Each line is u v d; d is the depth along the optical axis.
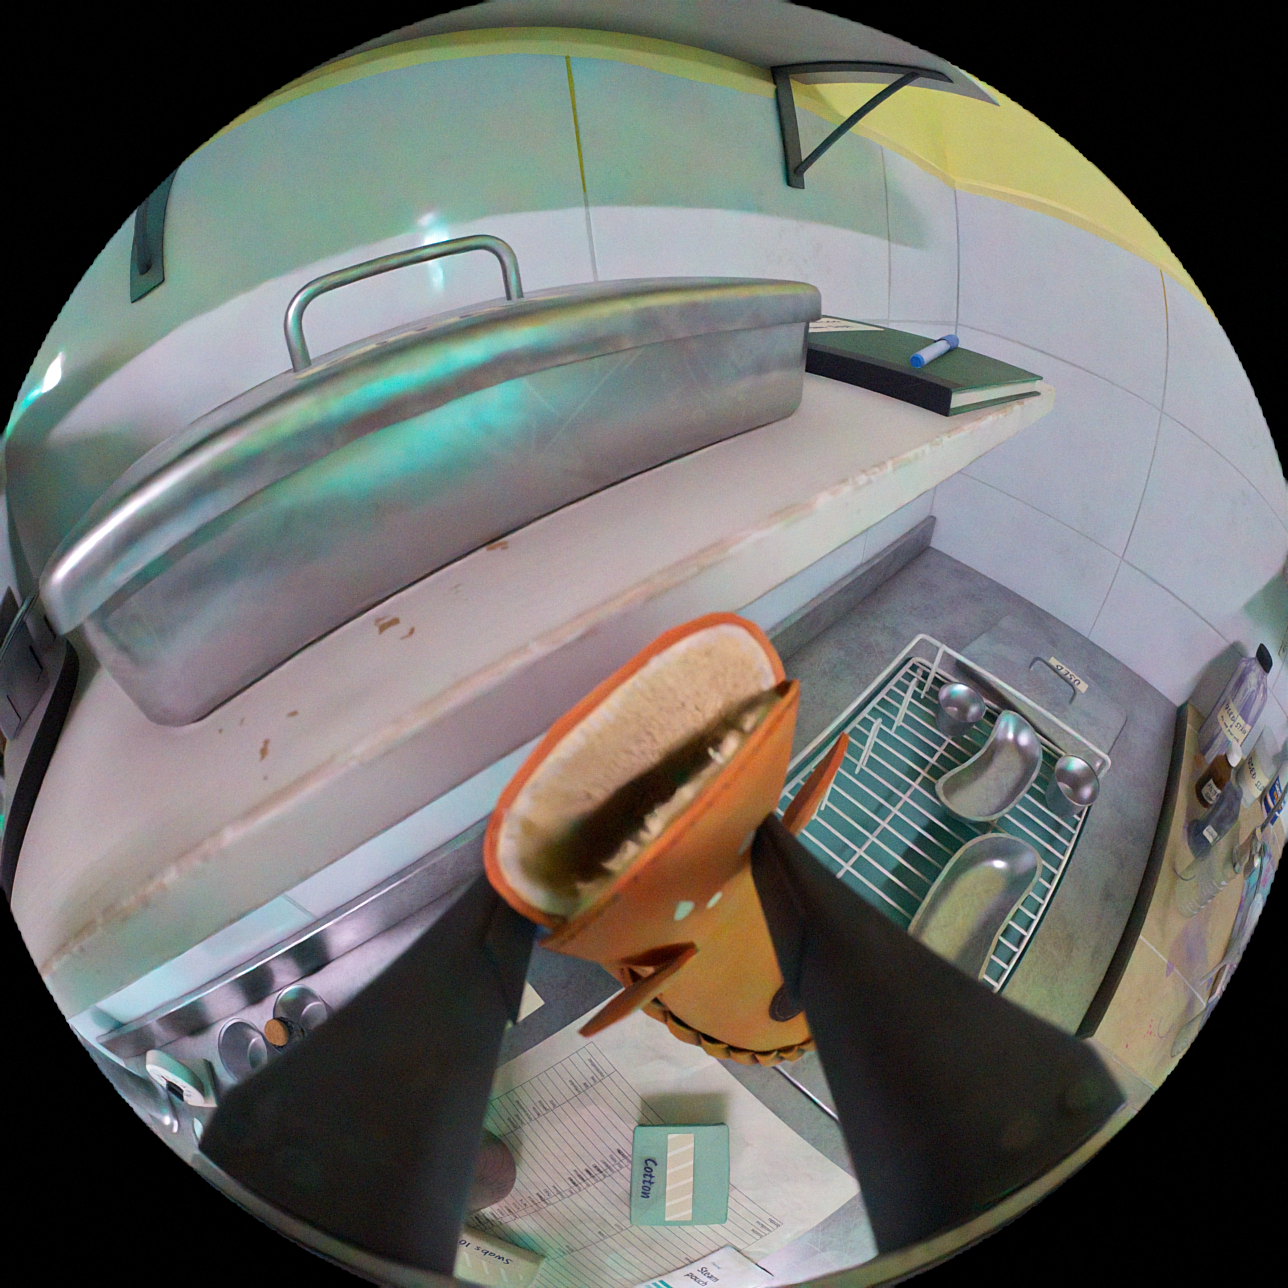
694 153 0.240
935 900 0.370
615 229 0.255
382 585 0.104
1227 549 0.326
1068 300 0.387
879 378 0.199
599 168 0.219
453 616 0.102
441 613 0.104
